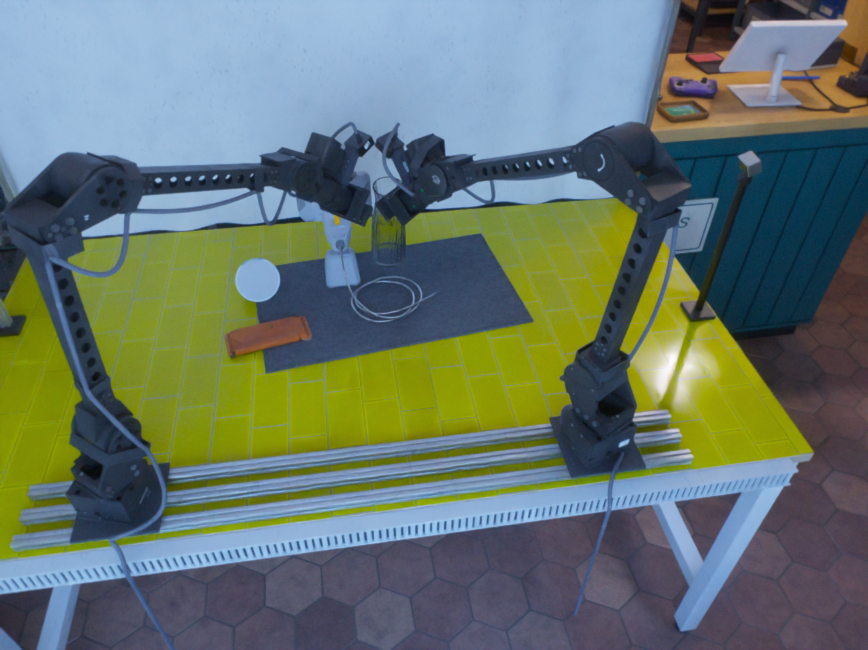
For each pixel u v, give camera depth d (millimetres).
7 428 1270
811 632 1781
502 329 1492
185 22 1454
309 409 1313
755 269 2327
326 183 1261
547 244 1738
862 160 2090
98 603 1821
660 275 1645
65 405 1315
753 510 1377
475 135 1728
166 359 1412
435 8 1512
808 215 2203
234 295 1572
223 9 1438
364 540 1144
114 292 1576
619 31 1606
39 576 1063
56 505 1147
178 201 1711
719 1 5171
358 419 1296
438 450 1235
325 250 1709
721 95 2046
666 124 1892
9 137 1553
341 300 1555
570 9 1547
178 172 961
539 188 1853
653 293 1592
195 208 1003
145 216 1740
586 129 1770
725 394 1353
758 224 2198
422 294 1574
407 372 1391
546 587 1869
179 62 1507
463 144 1744
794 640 1765
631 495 1183
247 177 1086
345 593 1850
